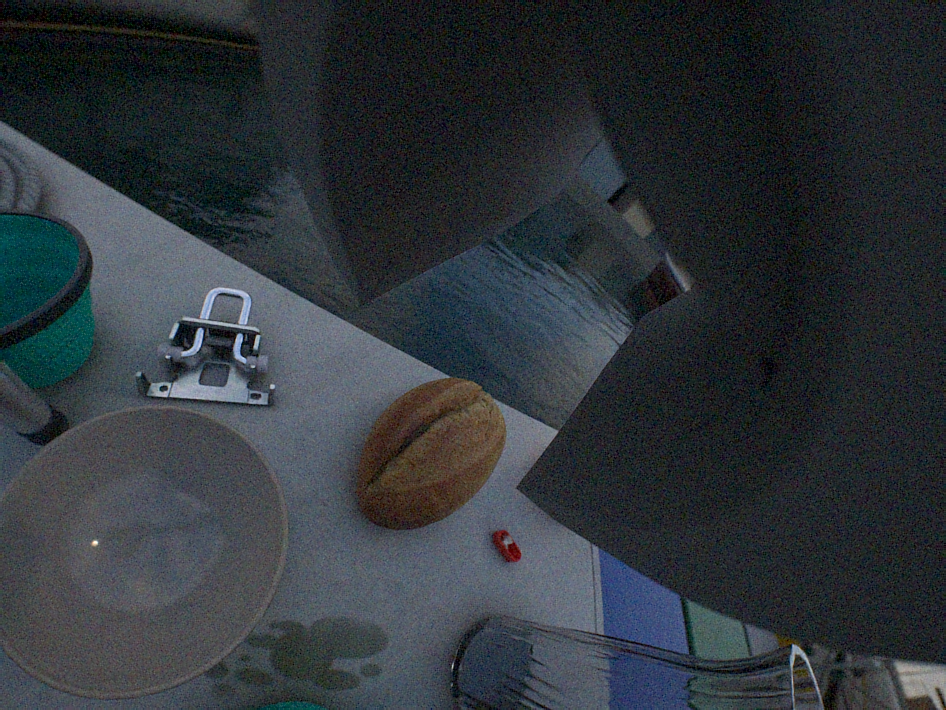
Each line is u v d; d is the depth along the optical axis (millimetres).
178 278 189
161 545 103
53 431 83
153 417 105
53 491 67
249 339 191
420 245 52
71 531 70
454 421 192
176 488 119
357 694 116
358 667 126
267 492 128
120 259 160
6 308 84
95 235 151
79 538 72
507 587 214
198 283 199
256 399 187
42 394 94
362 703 114
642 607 417
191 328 162
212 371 175
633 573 457
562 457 51
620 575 436
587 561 277
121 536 90
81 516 76
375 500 167
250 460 129
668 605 454
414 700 128
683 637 421
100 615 62
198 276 202
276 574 101
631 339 77
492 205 60
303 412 205
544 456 66
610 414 52
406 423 181
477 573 208
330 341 255
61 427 88
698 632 452
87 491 81
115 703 53
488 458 195
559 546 270
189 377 160
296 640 118
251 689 91
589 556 283
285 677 104
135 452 103
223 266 222
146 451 108
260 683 95
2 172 93
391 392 265
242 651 101
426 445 178
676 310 70
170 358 144
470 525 232
